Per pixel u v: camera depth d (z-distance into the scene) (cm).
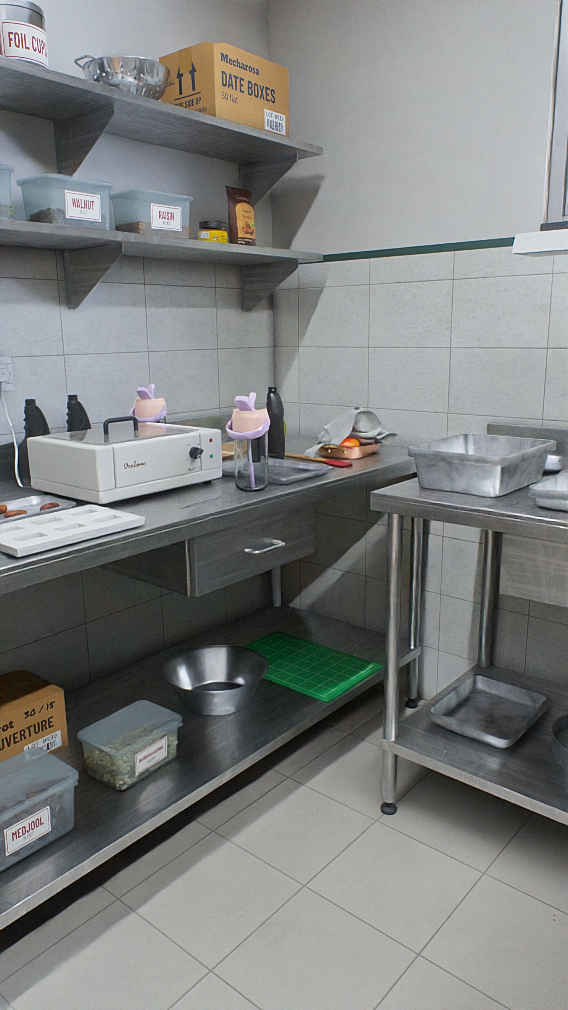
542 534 150.5
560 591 151.3
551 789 169.6
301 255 232.1
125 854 182.2
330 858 179.9
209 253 212.9
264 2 242.8
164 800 167.6
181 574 161.0
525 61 195.5
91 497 161.9
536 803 165.8
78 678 224.5
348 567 267.0
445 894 168.0
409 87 217.7
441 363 227.8
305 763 219.4
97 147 203.5
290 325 263.4
